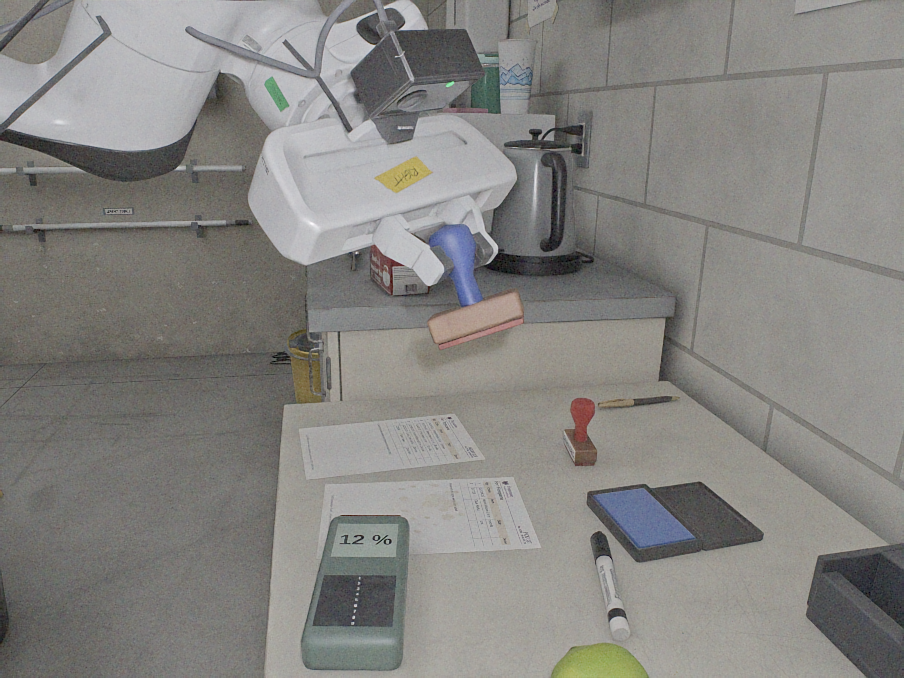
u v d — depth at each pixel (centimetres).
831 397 77.0
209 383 310.2
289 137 40.4
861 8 69.5
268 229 40.7
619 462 83.1
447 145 49.3
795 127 80.6
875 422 70.8
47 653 151.2
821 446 78.9
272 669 50.9
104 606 166.9
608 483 78.2
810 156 78.4
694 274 104.5
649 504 71.3
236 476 230.0
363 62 40.2
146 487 221.9
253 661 151.0
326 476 78.9
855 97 71.2
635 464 82.6
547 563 63.9
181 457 242.2
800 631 55.2
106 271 325.4
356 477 78.8
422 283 103.8
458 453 84.8
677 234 108.8
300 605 57.8
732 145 93.2
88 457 240.7
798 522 70.6
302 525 69.3
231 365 333.1
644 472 80.8
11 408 279.8
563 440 87.0
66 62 42.4
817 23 75.9
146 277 329.8
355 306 97.1
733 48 91.6
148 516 205.7
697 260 103.4
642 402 99.7
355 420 93.8
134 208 319.3
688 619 56.6
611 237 133.2
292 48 44.5
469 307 43.9
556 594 59.6
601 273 120.4
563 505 73.6
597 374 110.4
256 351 351.4
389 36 38.2
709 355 101.4
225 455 244.3
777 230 84.9
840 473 76.1
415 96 40.4
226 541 194.4
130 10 39.2
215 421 271.5
